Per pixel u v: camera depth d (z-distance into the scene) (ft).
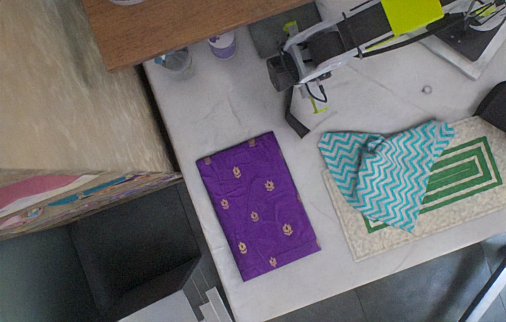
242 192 3.432
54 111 1.573
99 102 2.167
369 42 2.276
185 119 3.466
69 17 2.185
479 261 6.145
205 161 3.433
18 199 2.219
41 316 4.731
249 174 3.434
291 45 2.475
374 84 3.484
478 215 3.452
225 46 3.121
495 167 3.462
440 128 3.456
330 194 3.447
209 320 4.700
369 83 3.484
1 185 1.368
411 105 3.483
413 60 3.491
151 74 3.472
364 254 3.438
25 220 3.446
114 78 2.663
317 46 2.346
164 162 3.272
